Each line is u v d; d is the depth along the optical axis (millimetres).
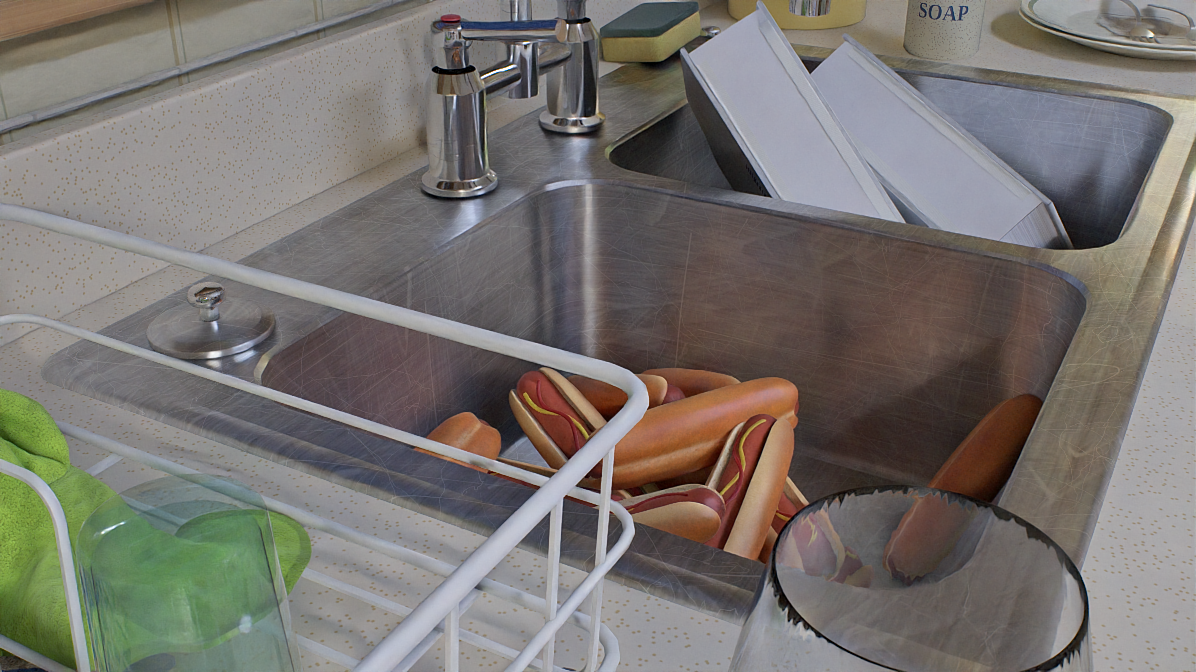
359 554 503
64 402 611
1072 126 1084
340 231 798
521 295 869
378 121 901
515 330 869
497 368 857
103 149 690
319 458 559
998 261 766
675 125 1043
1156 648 454
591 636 393
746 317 867
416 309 762
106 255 709
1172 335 674
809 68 1181
